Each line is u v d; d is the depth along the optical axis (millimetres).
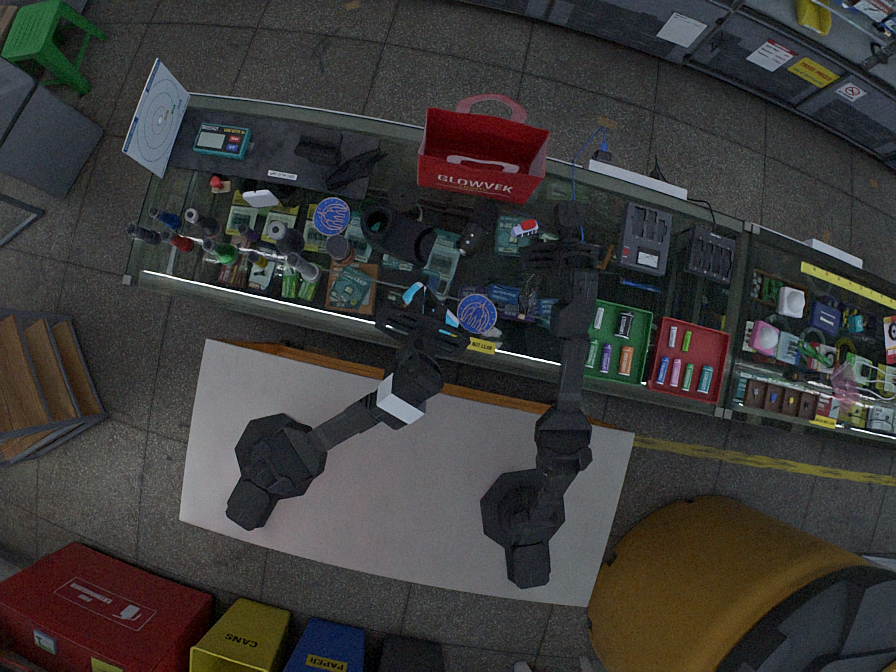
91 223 2142
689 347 1308
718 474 2287
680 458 2277
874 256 2378
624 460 1399
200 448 1333
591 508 1390
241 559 2152
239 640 1764
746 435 2300
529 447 1384
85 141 2044
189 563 2135
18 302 2106
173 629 1700
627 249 1269
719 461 2289
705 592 1536
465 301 1274
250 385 1346
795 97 2195
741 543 1664
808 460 2321
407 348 864
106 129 2154
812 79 1993
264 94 2205
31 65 2038
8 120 1505
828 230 2358
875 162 2398
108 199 2150
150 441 2140
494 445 1379
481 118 1088
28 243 2115
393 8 2249
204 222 1163
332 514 1350
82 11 2150
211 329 2170
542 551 1326
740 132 2337
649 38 2120
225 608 2139
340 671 1756
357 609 2177
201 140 1207
